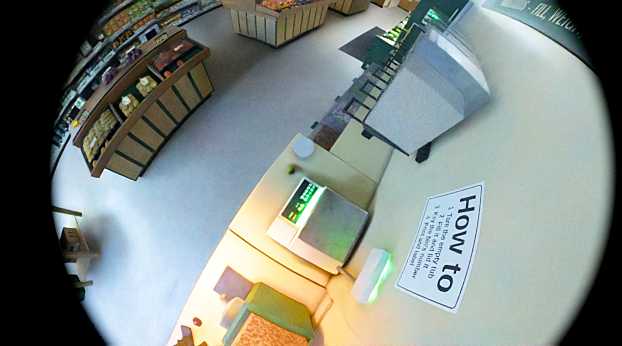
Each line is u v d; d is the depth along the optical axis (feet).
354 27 11.171
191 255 4.151
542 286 0.266
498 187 0.818
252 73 7.023
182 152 5.074
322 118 7.126
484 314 0.450
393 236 1.774
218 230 4.730
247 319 1.289
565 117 0.372
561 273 0.207
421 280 1.016
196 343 1.486
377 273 1.440
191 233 4.389
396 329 0.861
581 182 0.241
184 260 4.002
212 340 1.632
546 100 0.532
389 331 0.894
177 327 1.478
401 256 1.426
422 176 1.937
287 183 2.898
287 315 1.666
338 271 2.325
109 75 1.857
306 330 1.510
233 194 5.246
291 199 2.661
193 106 5.259
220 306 1.949
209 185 5.080
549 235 0.350
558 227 0.315
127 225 3.439
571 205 0.276
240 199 5.266
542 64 0.548
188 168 4.996
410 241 1.448
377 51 7.628
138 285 2.883
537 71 0.612
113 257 2.692
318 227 2.419
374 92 4.236
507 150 0.844
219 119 5.898
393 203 2.273
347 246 2.432
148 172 4.370
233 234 2.440
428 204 1.523
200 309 1.803
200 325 1.665
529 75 0.709
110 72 1.852
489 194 0.873
